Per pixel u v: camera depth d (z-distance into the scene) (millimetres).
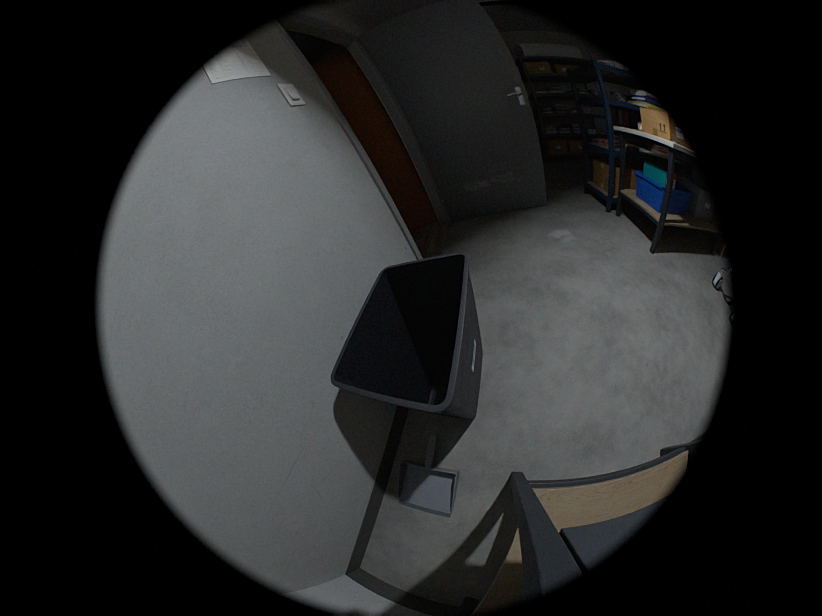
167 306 117
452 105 827
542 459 394
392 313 578
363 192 581
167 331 115
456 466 509
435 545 292
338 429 415
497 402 611
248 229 256
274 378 295
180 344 135
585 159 892
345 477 386
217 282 207
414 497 466
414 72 635
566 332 636
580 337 587
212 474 104
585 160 899
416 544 309
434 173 1331
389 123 1108
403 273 552
